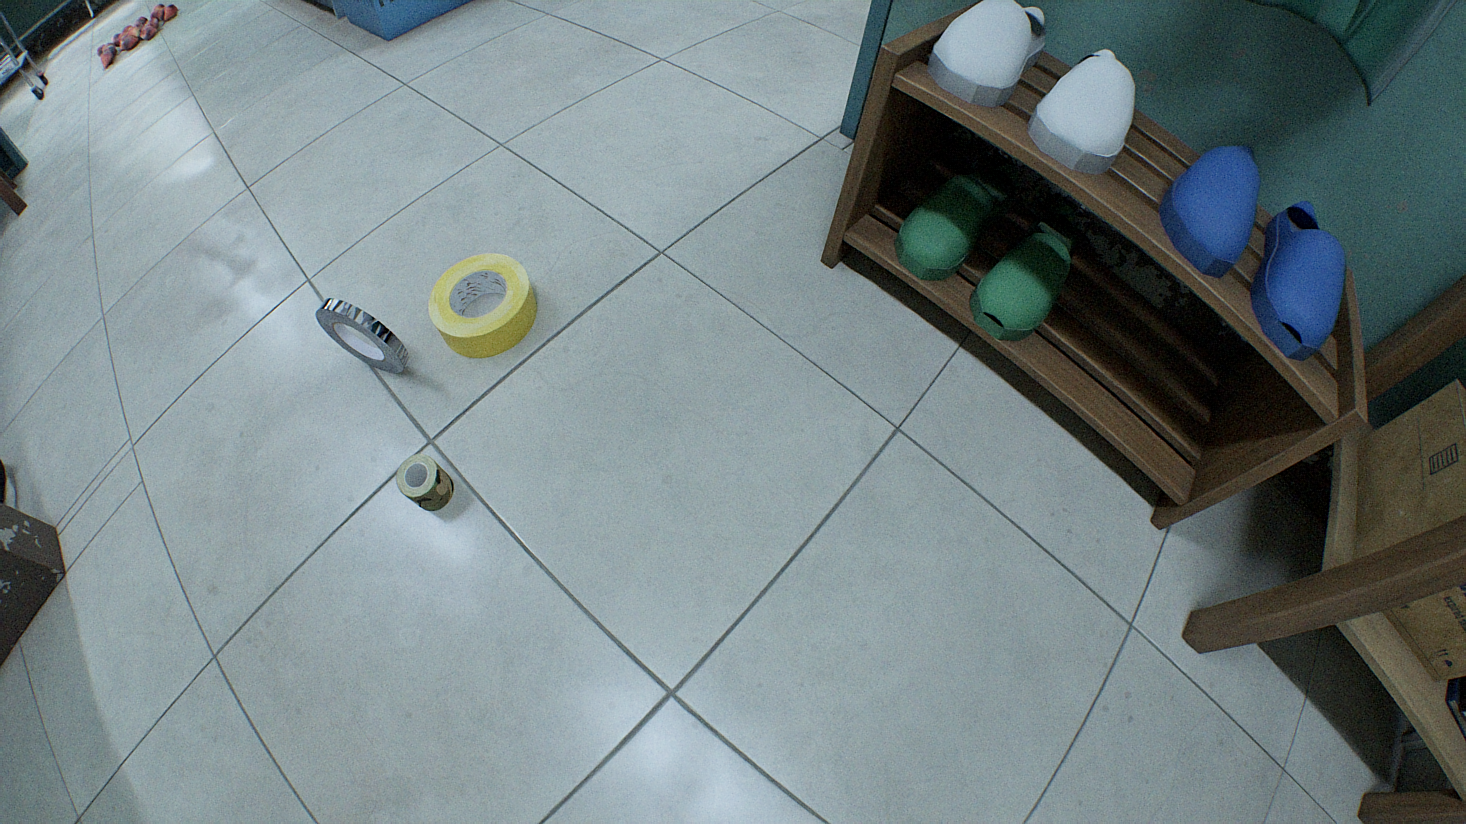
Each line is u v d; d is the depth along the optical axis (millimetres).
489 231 787
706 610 563
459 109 939
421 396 658
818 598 573
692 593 571
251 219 806
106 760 395
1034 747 498
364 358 658
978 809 470
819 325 730
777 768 493
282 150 900
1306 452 384
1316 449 372
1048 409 691
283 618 522
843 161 893
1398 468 352
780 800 478
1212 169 384
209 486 583
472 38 1083
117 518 545
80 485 558
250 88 1041
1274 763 457
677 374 687
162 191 863
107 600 492
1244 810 433
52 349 667
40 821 319
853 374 699
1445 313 297
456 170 853
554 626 547
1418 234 316
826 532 606
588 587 568
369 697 495
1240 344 617
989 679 534
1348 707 476
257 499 582
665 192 833
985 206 657
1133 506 631
